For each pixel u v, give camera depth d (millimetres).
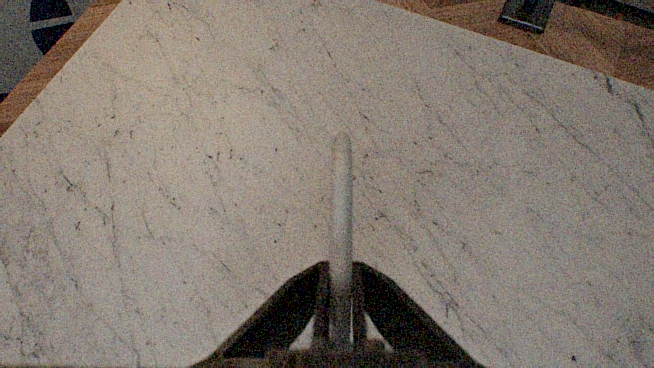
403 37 506
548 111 455
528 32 504
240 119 469
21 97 501
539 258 391
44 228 427
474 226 406
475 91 470
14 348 380
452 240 402
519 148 438
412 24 514
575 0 1162
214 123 469
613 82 466
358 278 105
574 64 482
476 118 455
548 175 424
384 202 421
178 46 517
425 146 444
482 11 521
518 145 440
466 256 395
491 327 368
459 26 513
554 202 412
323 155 446
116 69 507
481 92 469
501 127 449
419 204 418
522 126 449
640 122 444
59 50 528
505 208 412
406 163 437
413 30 510
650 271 381
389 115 462
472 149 440
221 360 86
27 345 381
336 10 529
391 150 444
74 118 481
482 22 514
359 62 494
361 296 95
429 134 450
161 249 412
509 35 504
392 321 107
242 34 520
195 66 503
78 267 409
